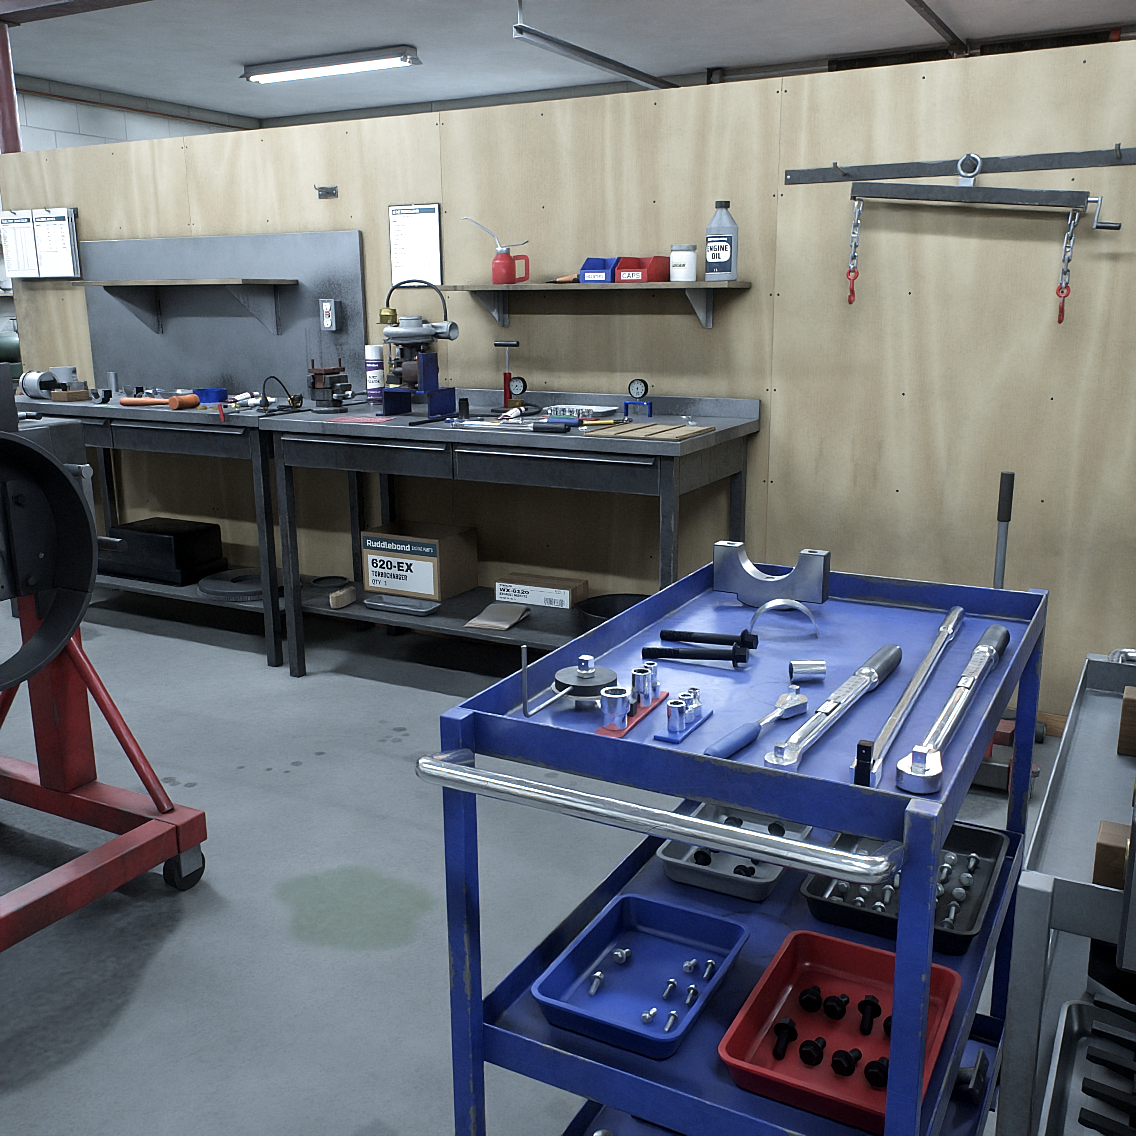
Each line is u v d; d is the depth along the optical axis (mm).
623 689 1156
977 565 3344
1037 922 873
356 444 3571
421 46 6607
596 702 1228
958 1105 1551
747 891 1490
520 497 4057
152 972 2215
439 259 3998
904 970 918
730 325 3549
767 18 6011
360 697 3715
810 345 3442
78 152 4740
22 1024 2062
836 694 1188
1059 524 3212
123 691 3793
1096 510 3159
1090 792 1124
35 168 4881
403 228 4042
